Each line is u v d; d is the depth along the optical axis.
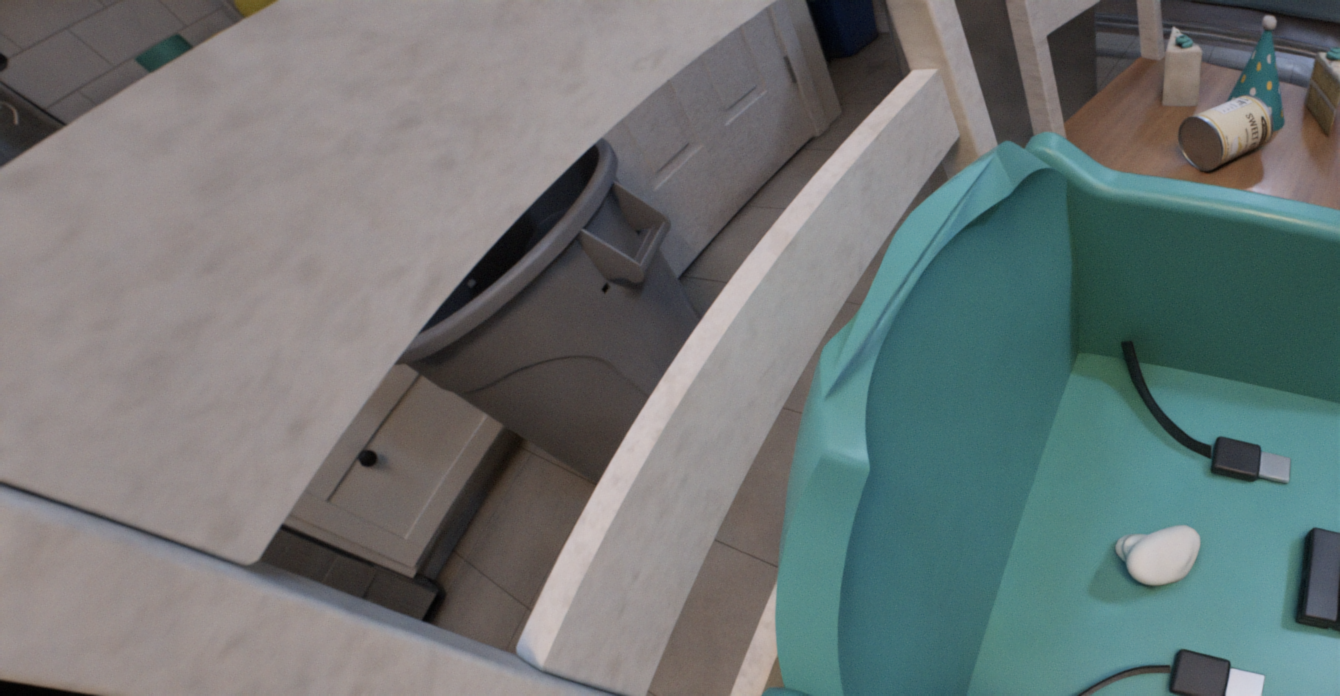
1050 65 0.655
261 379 0.067
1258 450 0.391
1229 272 0.343
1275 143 0.754
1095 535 0.378
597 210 0.666
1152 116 0.795
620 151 1.065
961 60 0.295
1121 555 0.361
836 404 0.183
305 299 0.072
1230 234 0.318
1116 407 0.424
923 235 0.212
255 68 0.055
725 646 0.910
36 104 0.364
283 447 0.072
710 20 0.150
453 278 0.102
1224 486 0.390
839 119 1.718
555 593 0.149
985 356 0.300
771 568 0.975
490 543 1.026
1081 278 0.381
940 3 0.262
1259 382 0.424
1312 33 1.951
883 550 0.228
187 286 0.054
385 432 0.776
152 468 0.053
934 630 0.277
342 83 0.068
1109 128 0.781
